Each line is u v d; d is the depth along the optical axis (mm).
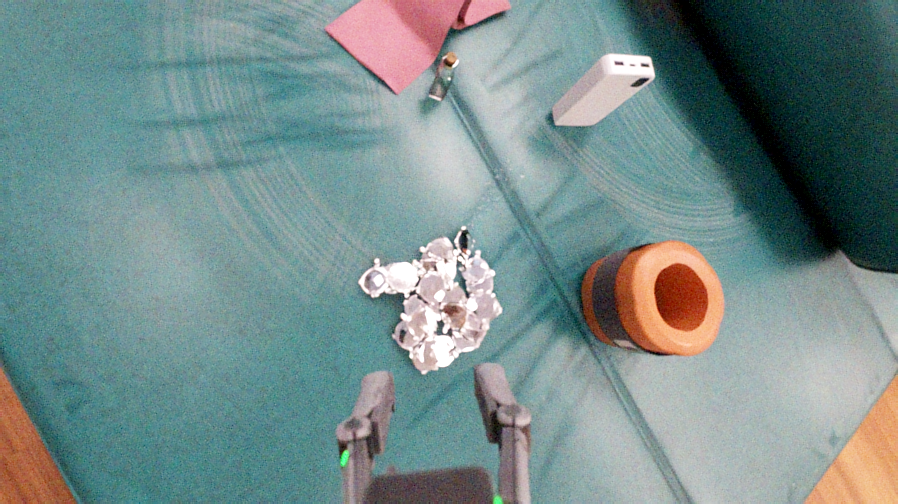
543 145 479
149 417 320
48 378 307
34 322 309
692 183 547
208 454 327
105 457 309
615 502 427
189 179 357
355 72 424
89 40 354
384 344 382
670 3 593
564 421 425
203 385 334
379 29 436
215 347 340
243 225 364
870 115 446
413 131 431
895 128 436
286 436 344
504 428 123
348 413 362
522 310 432
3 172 319
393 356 382
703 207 546
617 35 550
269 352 351
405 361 385
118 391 318
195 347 336
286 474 340
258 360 348
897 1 402
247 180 372
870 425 1361
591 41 533
